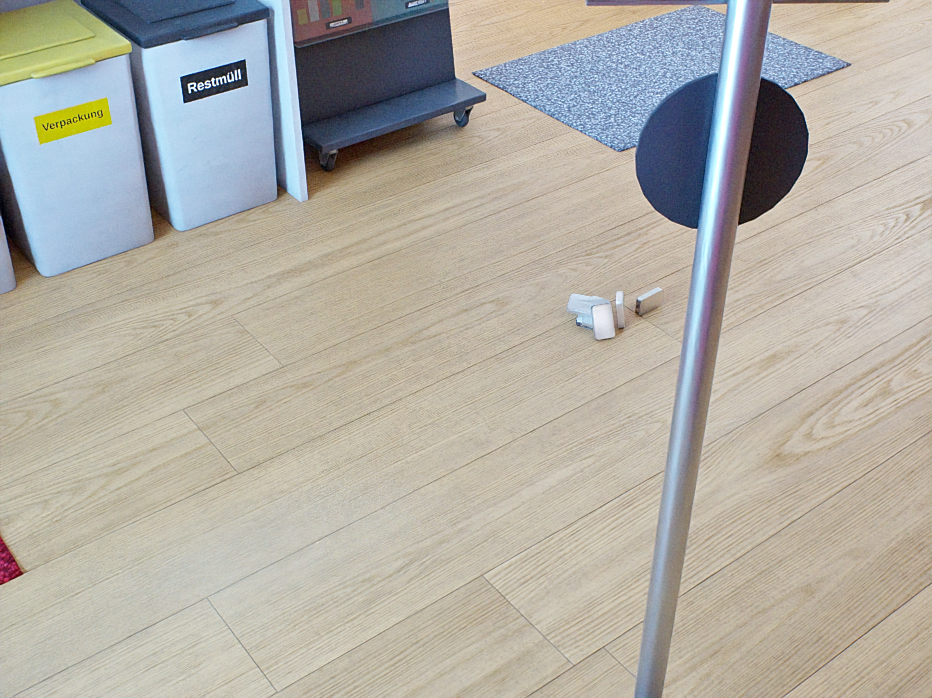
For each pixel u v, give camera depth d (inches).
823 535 70.02
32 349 85.53
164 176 96.28
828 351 85.11
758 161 35.39
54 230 91.43
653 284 92.40
